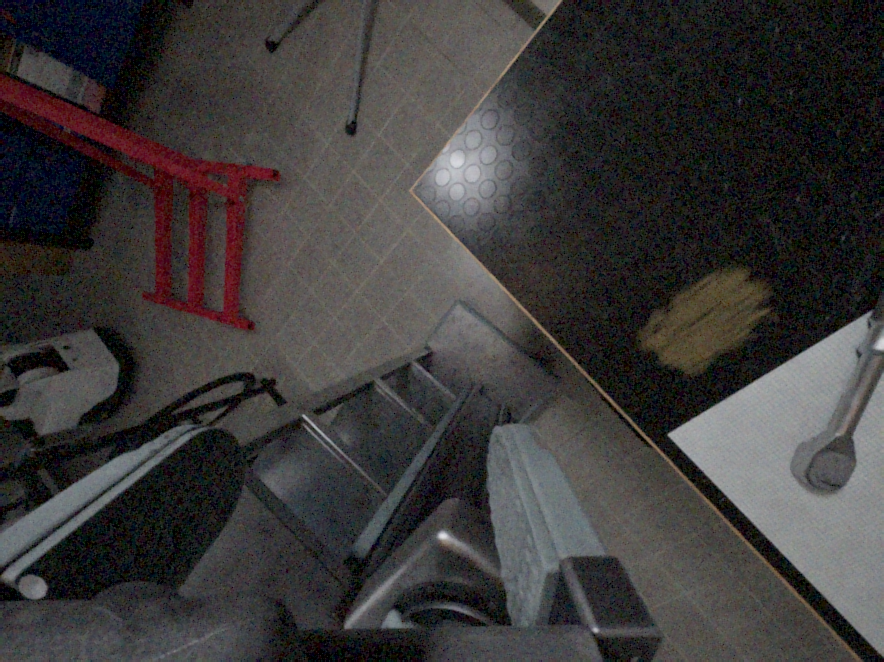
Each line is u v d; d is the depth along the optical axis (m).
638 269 0.352
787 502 0.343
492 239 0.396
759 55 0.296
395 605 0.233
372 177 1.365
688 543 1.203
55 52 1.334
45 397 1.762
